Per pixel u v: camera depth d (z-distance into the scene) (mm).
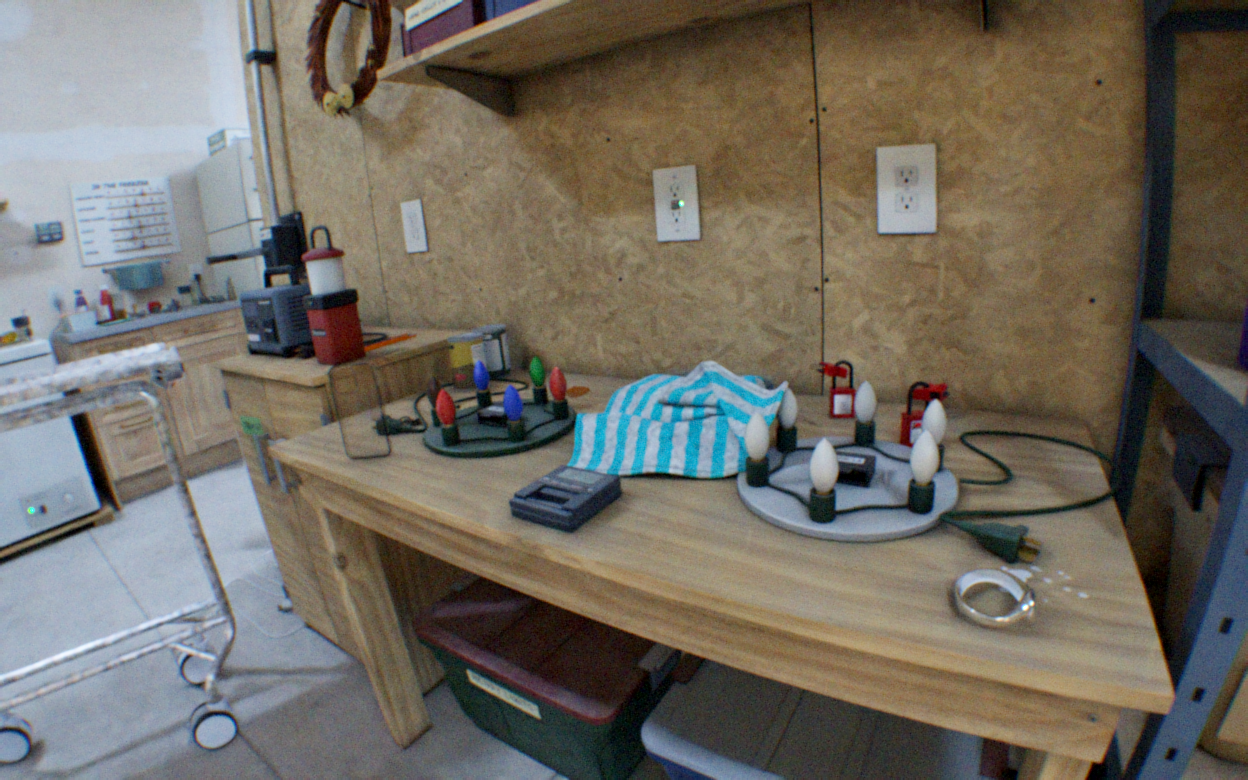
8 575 1833
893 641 406
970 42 713
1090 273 713
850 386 863
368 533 1077
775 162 918
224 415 2904
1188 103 586
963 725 421
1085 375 749
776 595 477
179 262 3074
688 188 1008
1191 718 387
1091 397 751
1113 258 691
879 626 423
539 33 882
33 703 1198
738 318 1033
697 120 969
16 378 1023
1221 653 365
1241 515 342
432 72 984
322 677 1392
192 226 3114
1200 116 582
